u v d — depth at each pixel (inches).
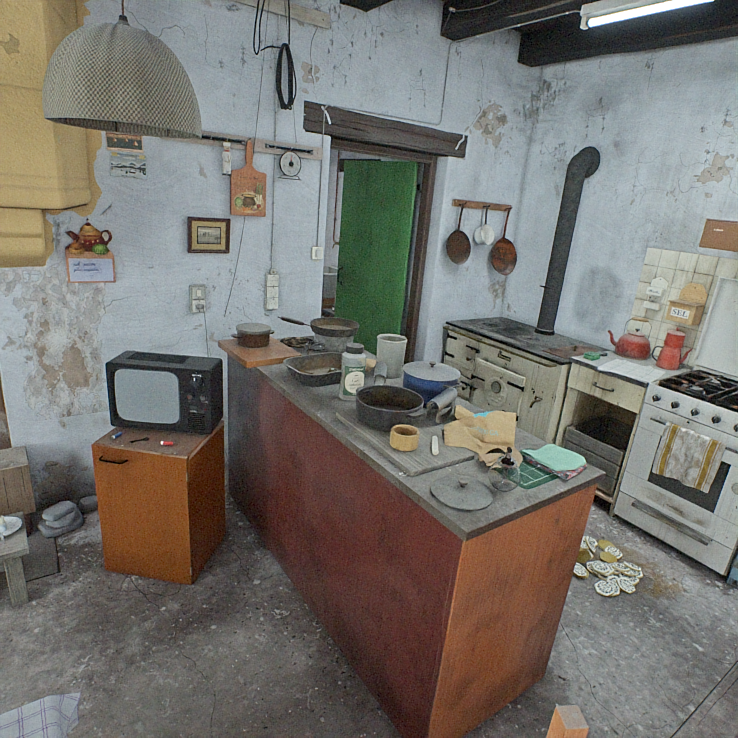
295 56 100.48
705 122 108.74
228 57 93.48
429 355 149.19
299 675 70.15
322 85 105.47
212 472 87.21
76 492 102.38
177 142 93.10
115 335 97.34
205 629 76.03
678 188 114.78
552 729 30.30
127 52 39.11
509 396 130.82
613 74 123.71
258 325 95.94
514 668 66.06
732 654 79.95
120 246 92.98
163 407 81.92
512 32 129.38
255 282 110.69
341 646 74.10
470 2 109.09
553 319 140.70
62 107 39.24
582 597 89.70
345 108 109.62
